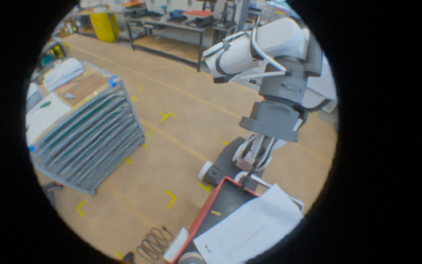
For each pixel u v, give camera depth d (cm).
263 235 43.5
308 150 155.7
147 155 158.5
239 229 45.9
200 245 43.2
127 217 117.9
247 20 503.0
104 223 113.3
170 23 229.4
